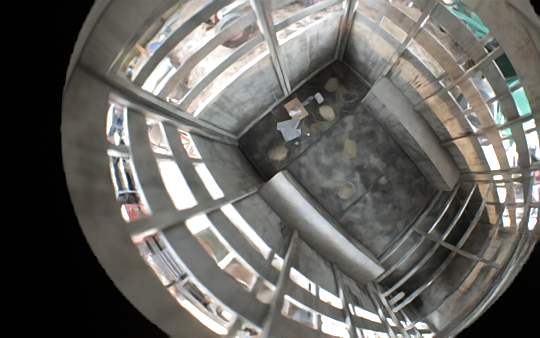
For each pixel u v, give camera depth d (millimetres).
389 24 3175
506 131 1667
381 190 1812
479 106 835
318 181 1842
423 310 707
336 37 1762
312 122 2016
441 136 1541
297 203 1438
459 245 732
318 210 1514
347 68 2232
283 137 1970
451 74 960
